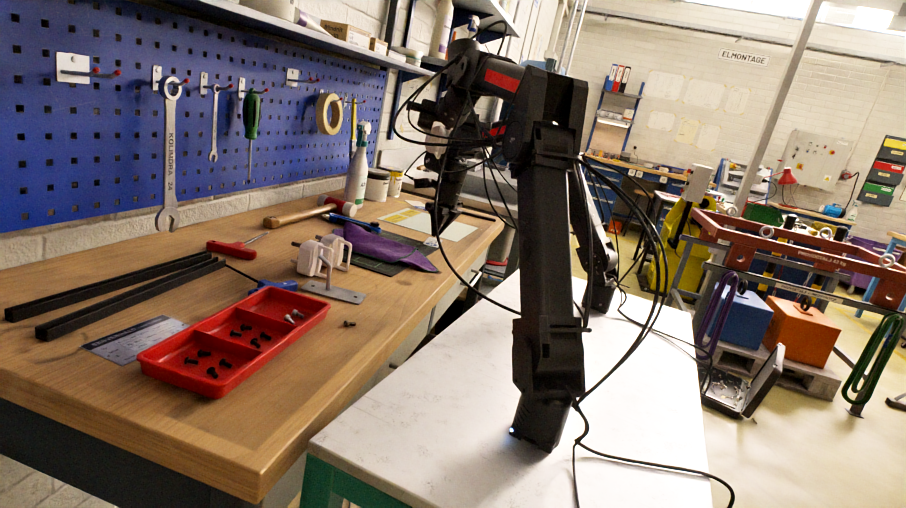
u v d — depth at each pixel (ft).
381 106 6.033
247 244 3.488
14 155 2.288
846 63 19.778
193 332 2.181
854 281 19.701
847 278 11.392
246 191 4.220
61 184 2.532
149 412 1.749
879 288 9.019
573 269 15.135
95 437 1.948
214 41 3.239
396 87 6.617
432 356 2.488
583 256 3.556
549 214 2.034
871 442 8.638
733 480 6.829
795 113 20.620
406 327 2.868
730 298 9.432
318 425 1.962
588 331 1.960
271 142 4.111
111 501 2.014
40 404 1.797
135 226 3.228
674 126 21.918
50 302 2.202
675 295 11.903
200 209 3.753
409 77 6.590
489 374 2.434
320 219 4.435
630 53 21.705
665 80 21.589
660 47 21.350
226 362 2.061
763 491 6.733
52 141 2.433
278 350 2.227
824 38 19.776
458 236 4.818
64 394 1.753
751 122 21.110
